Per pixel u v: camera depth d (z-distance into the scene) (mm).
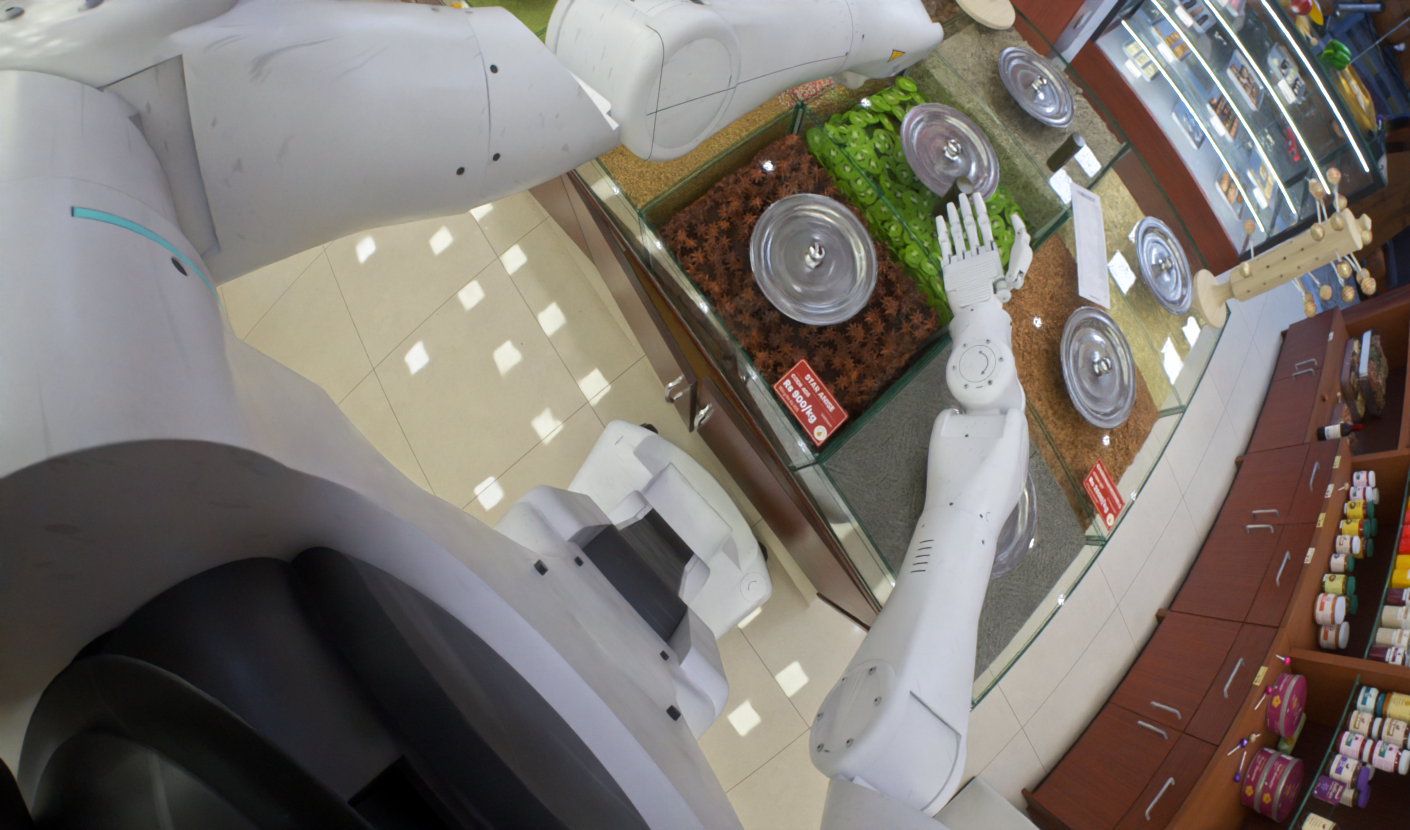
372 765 62
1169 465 1469
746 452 932
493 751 76
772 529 1381
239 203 119
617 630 228
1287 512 981
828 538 810
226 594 60
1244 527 1173
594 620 201
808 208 670
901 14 322
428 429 1565
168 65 73
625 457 1156
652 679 203
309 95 117
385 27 136
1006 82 702
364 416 1579
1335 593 684
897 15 321
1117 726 1167
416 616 89
